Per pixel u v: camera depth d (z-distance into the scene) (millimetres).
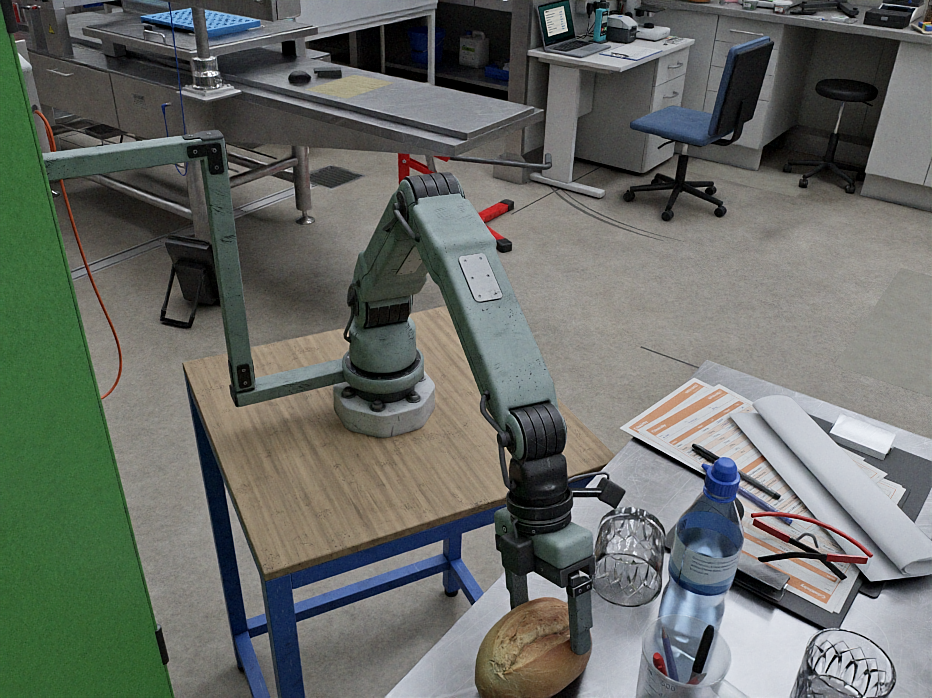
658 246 4158
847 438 1291
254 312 3508
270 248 4043
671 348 3332
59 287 614
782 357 3292
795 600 1022
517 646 874
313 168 5006
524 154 4846
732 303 3665
